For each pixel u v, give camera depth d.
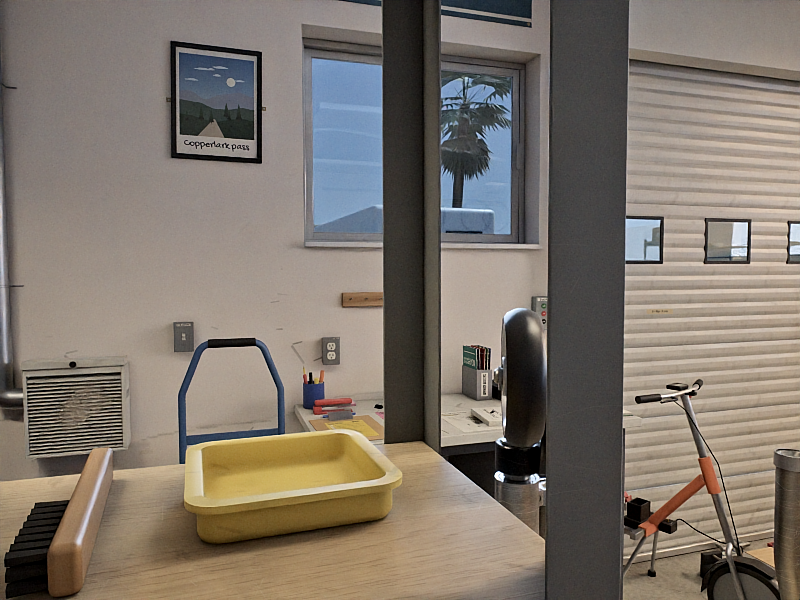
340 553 0.299
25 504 0.363
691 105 2.936
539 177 2.712
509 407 0.386
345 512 0.326
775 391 3.154
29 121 2.074
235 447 0.408
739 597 2.228
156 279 2.227
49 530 0.281
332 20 2.384
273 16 2.313
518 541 0.311
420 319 0.495
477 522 0.335
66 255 2.130
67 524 0.279
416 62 0.484
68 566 0.257
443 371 2.609
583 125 0.244
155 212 2.215
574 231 0.245
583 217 0.246
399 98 0.481
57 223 2.116
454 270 2.602
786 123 3.130
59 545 0.258
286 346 2.390
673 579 2.724
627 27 0.249
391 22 0.476
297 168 2.369
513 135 2.812
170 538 0.316
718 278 3.006
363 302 2.462
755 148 3.061
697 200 2.961
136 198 2.192
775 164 3.108
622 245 0.253
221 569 0.283
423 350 0.498
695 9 2.692
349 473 0.405
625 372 2.843
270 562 0.290
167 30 2.198
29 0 2.057
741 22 2.778
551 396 0.246
